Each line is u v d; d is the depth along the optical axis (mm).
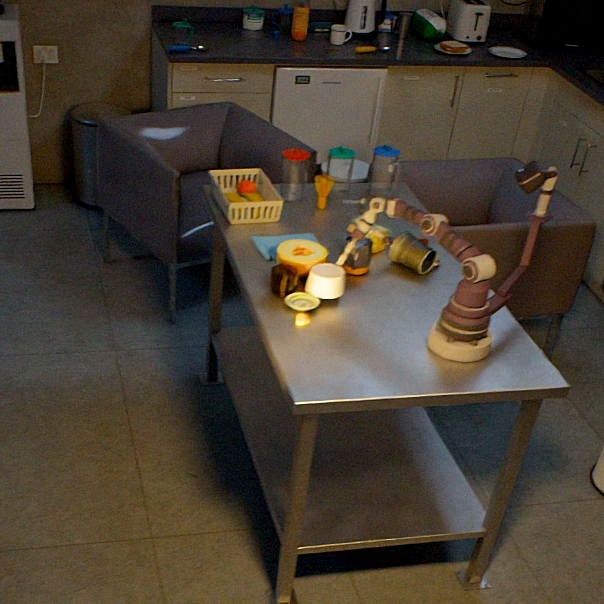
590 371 4268
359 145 4979
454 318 2625
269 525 3330
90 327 4253
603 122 4545
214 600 3039
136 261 4765
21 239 4859
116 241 4917
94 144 4943
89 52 4988
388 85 4831
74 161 5116
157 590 3055
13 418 3699
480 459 3710
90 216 5122
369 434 3370
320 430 3368
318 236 3225
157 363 4068
